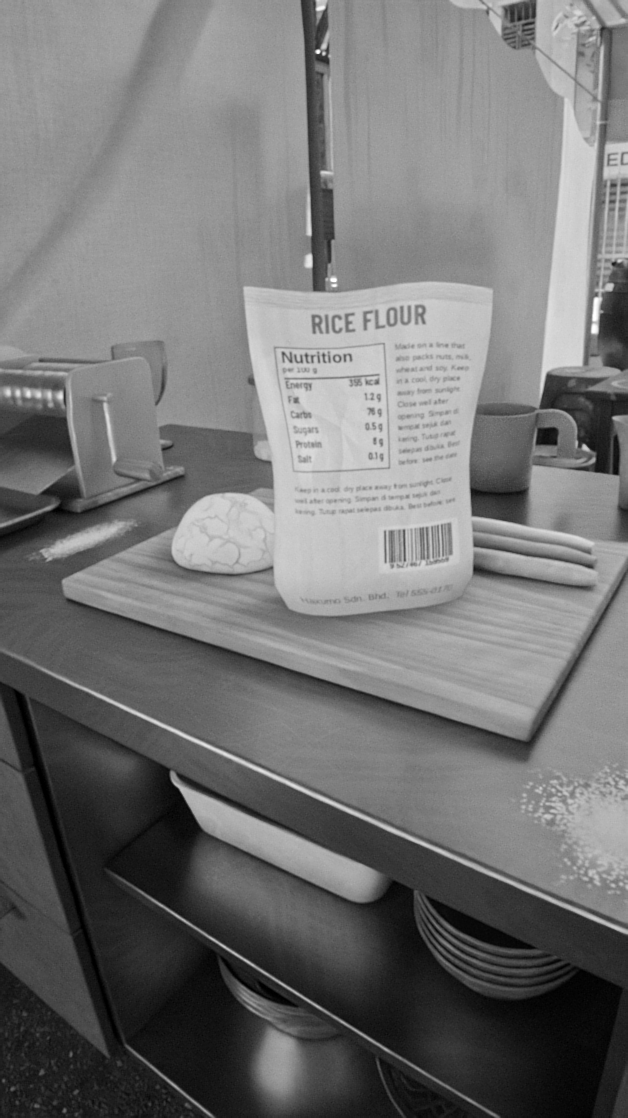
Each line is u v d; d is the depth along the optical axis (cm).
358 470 50.3
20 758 71.6
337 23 164.2
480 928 65.2
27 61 108.4
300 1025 84.5
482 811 37.5
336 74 167.8
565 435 83.4
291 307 47.7
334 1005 65.1
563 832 35.8
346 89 171.9
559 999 64.1
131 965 90.2
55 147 117.6
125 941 88.3
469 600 56.2
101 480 91.5
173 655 54.7
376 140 184.7
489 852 34.9
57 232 121.1
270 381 49.2
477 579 59.7
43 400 90.7
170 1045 92.0
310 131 167.4
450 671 46.8
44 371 100.4
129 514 87.2
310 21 158.6
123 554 69.5
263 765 42.1
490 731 43.8
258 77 148.0
